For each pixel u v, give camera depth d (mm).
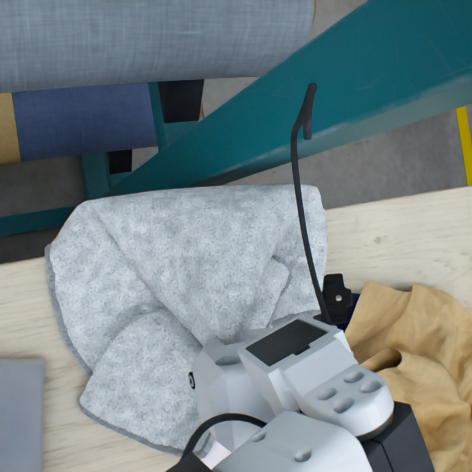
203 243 320
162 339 334
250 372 192
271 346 185
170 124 529
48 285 330
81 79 410
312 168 1456
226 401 199
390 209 443
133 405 331
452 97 199
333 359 162
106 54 391
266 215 336
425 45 184
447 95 193
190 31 404
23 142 709
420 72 189
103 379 324
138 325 316
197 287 306
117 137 771
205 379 209
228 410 199
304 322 195
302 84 266
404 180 1593
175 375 339
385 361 375
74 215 344
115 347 320
